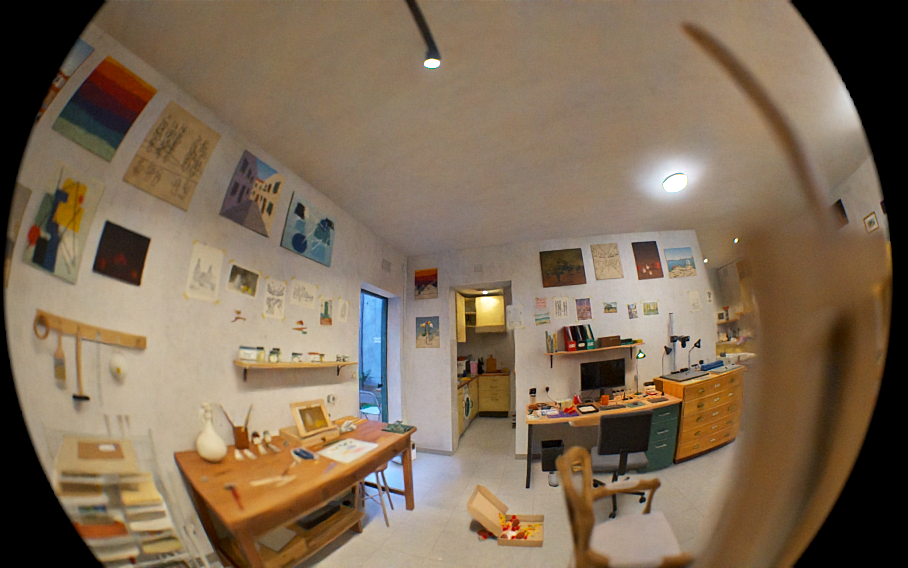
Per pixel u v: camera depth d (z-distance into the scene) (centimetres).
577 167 168.2
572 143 143.9
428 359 318.4
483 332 515.1
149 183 57.1
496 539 115.5
